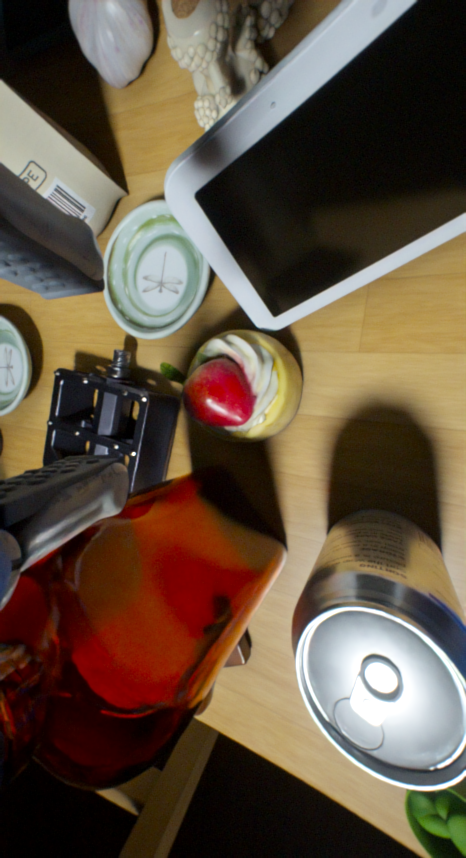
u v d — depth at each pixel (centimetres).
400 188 17.4
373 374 23.6
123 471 8.4
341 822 97.8
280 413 22.8
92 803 133.7
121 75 28.1
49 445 32.4
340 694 13.9
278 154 15.5
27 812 147.4
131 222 28.4
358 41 13.2
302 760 27.2
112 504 7.9
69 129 32.9
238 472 28.0
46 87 33.6
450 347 21.9
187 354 29.3
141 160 30.1
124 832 128.1
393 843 93.1
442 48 13.8
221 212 17.1
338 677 13.8
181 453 30.1
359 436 24.2
